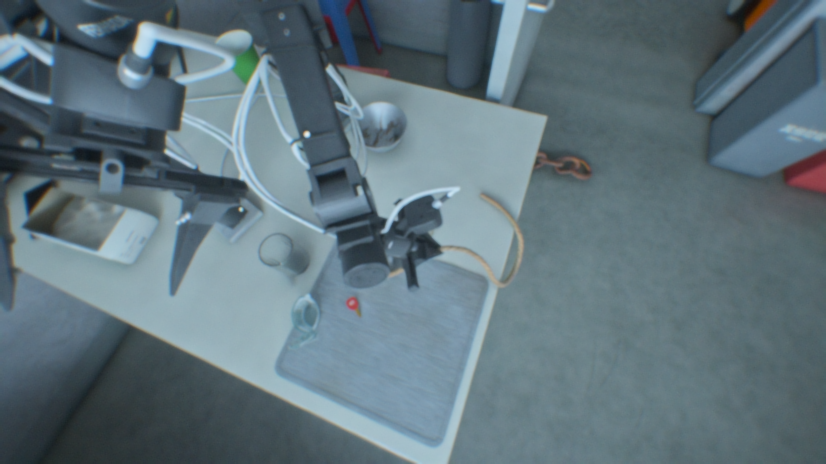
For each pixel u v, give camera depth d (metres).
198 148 0.803
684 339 1.228
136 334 1.372
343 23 1.506
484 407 1.184
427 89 0.829
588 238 1.407
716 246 1.357
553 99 1.715
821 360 1.172
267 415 1.220
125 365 1.325
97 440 1.224
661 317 1.264
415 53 1.915
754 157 1.376
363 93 0.838
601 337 1.250
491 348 1.261
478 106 0.797
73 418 1.260
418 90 0.830
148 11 0.161
